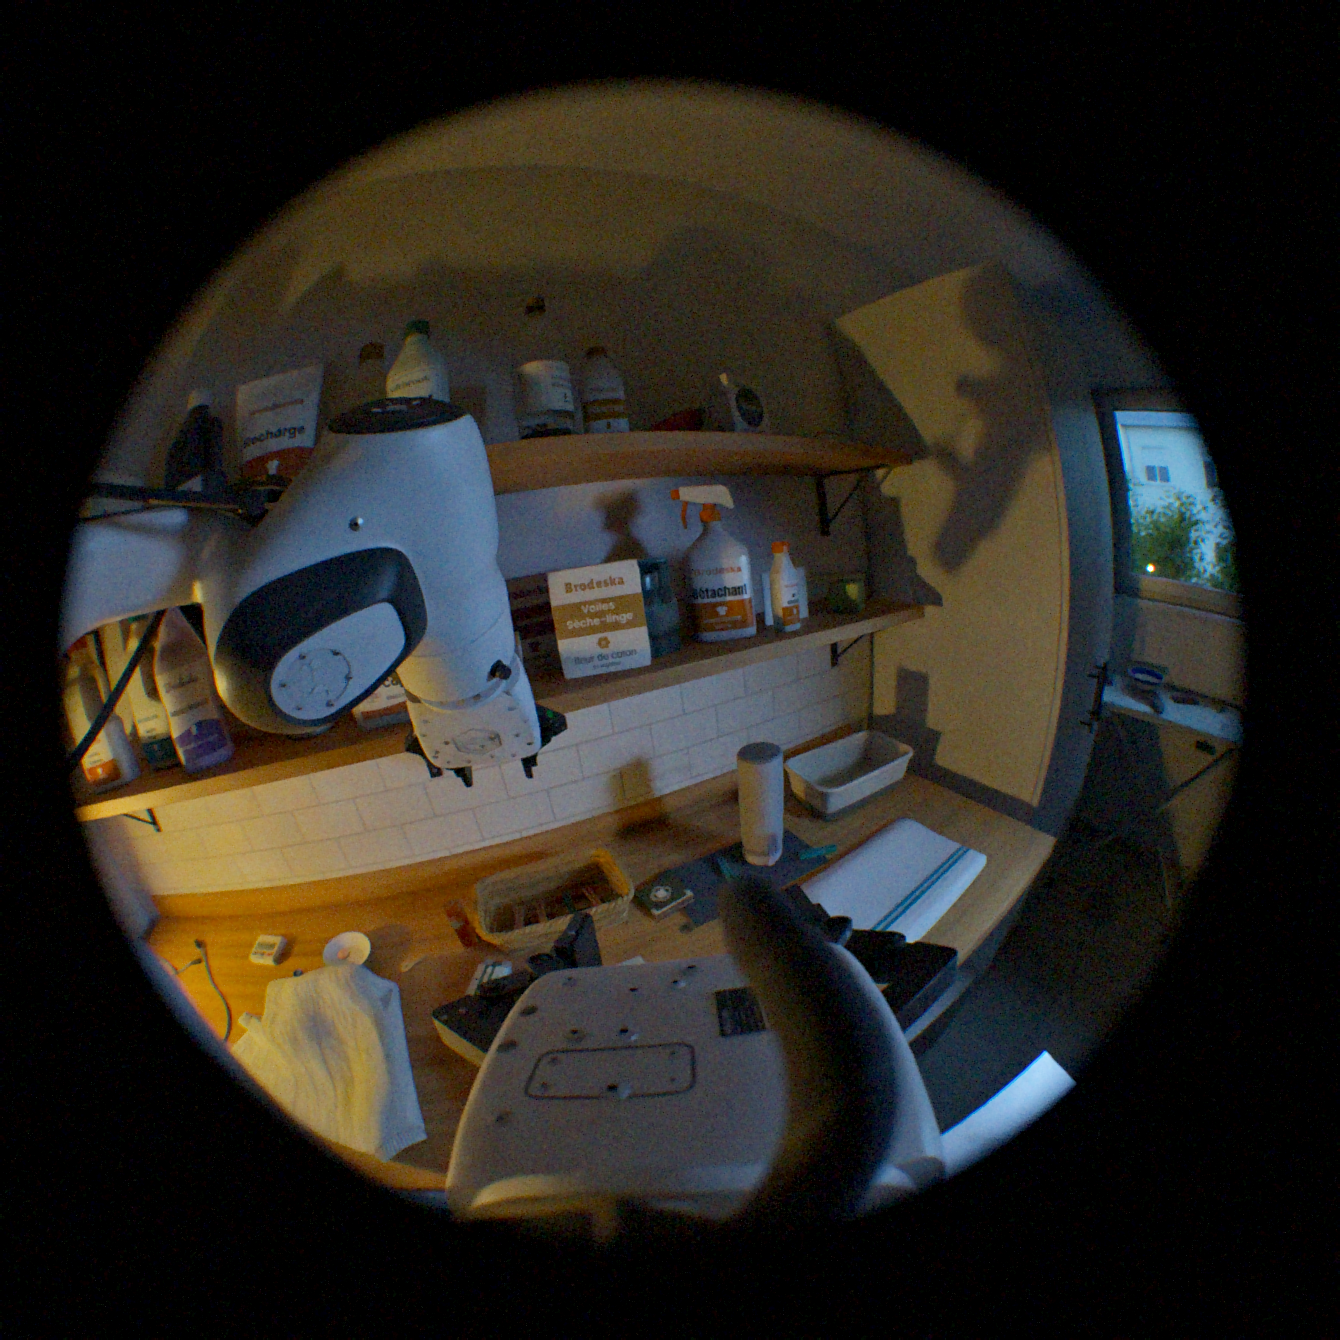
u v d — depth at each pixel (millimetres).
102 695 304
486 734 337
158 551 124
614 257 660
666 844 858
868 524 1022
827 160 485
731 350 806
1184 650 828
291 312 435
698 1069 60
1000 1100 219
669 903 677
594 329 692
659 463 656
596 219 616
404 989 495
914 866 646
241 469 400
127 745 352
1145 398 696
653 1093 54
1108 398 886
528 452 487
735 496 877
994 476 657
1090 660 734
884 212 662
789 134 409
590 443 513
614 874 710
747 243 754
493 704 312
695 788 949
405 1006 461
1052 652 629
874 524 1004
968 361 596
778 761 693
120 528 94
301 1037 301
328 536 144
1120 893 936
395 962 550
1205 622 700
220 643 119
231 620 119
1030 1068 239
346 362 527
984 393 599
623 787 900
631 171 587
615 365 726
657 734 906
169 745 403
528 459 491
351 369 536
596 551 791
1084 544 608
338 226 395
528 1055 70
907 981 92
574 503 757
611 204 613
